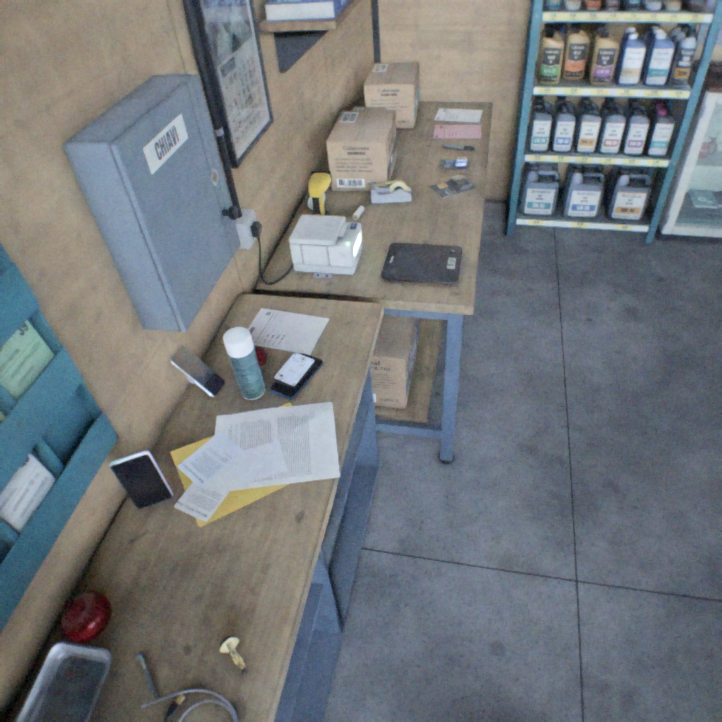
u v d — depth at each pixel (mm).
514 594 1873
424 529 2069
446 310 1678
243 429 1307
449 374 1909
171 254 1110
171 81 1114
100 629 956
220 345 1524
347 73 2677
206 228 1241
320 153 2375
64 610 1037
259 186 1771
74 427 1021
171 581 1056
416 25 3054
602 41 2598
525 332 2781
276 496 1174
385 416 2221
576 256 3202
